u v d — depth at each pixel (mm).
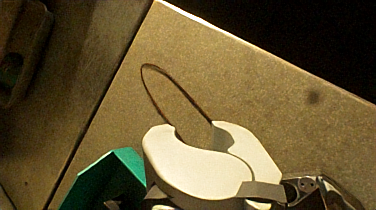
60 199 367
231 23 662
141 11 315
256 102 241
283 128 229
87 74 354
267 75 238
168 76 290
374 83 877
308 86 221
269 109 235
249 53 247
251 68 245
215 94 262
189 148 136
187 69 279
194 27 277
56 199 372
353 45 912
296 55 1000
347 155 205
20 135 424
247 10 703
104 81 338
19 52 435
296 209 220
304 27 992
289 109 227
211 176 108
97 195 318
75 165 356
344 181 205
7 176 436
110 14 339
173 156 127
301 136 222
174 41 289
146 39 308
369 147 199
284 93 230
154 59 301
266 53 241
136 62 314
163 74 293
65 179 365
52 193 384
